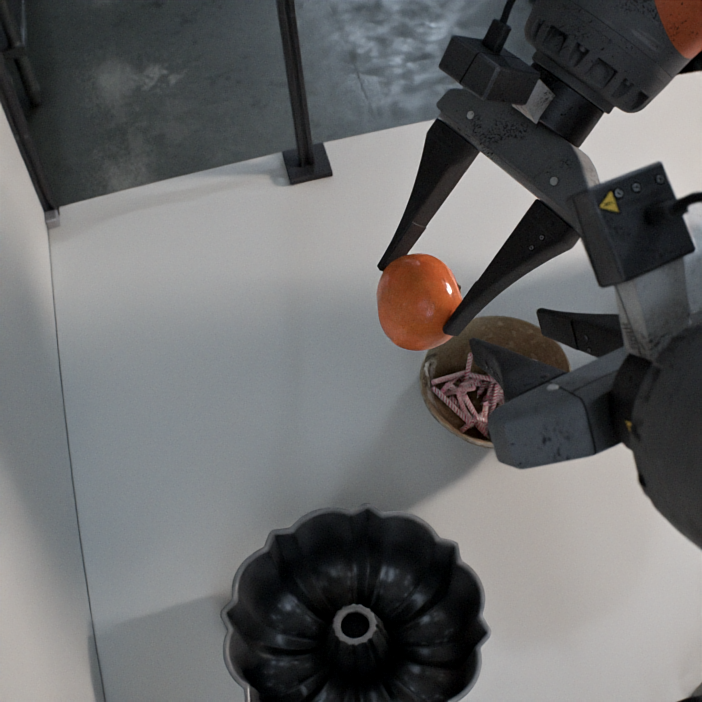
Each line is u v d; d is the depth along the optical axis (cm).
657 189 44.2
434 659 109.5
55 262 142.7
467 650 107.3
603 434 47.9
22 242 126.1
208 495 122.1
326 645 106.0
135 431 127.3
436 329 71.4
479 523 118.1
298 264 139.6
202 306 136.9
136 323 136.1
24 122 132.3
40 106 271.3
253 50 276.8
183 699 108.8
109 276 140.7
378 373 129.7
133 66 277.0
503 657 109.4
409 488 121.1
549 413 47.7
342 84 266.9
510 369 54.1
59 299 139.1
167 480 123.4
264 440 125.6
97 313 137.4
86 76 276.4
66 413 129.3
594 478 120.1
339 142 151.4
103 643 112.7
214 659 111.2
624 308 45.9
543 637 110.2
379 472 122.4
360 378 129.5
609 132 149.8
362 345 132.1
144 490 122.9
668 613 110.5
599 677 107.2
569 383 49.3
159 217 145.8
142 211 146.6
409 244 74.7
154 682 110.0
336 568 115.0
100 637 113.1
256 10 286.5
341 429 125.8
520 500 119.3
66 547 111.6
